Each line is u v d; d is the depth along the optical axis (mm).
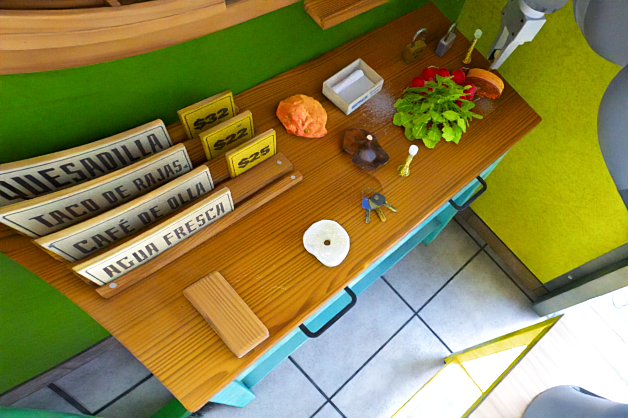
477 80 888
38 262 590
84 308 584
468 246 1735
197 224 631
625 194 461
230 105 697
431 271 1640
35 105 566
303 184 741
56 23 443
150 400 1222
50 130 598
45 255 594
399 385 1454
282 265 682
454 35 941
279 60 778
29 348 997
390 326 1513
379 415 1401
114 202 616
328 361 1405
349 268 717
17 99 553
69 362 1143
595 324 1812
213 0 511
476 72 880
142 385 1228
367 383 1422
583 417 690
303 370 1371
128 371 1230
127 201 632
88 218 610
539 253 1590
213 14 524
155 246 597
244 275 658
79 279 593
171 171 645
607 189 1211
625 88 424
